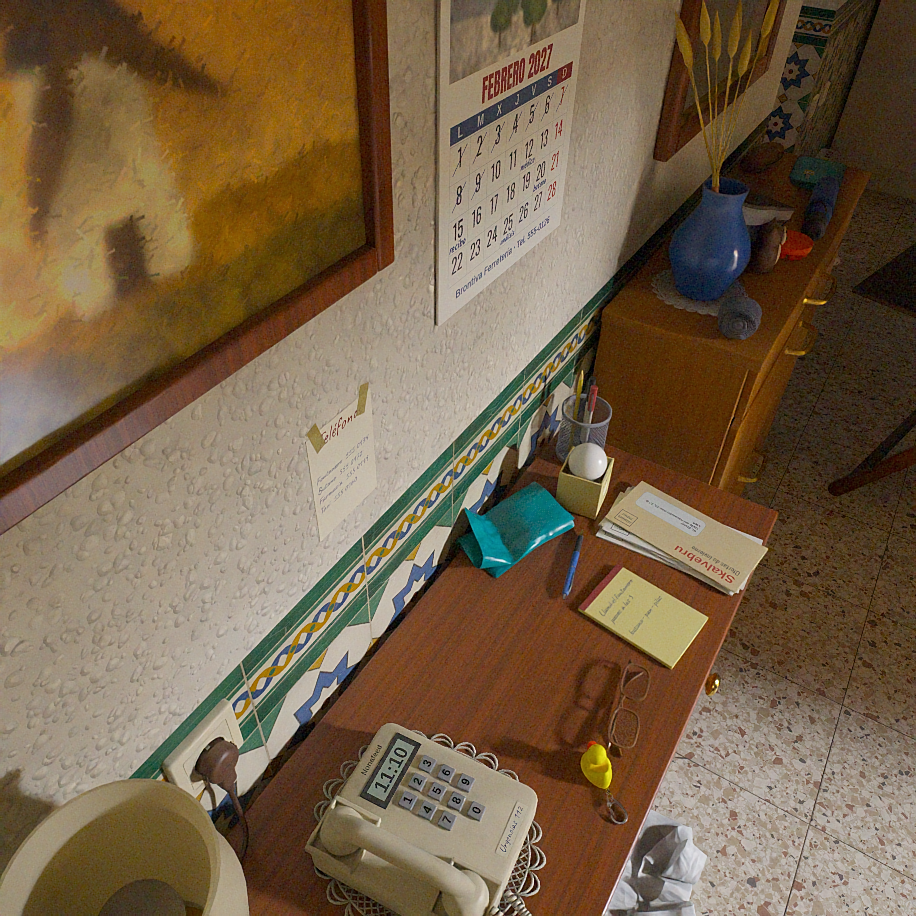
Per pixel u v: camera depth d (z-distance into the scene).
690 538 1.181
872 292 1.824
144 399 0.509
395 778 0.865
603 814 0.881
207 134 0.486
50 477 0.465
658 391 1.382
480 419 1.076
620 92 1.069
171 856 0.611
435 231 0.783
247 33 0.483
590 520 1.218
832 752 1.771
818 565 2.181
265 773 0.913
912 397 2.770
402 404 0.861
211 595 0.686
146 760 0.696
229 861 0.539
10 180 0.391
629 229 1.339
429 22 0.648
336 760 0.921
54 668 0.555
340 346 0.714
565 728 0.958
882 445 2.347
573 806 0.887
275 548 0.747
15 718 0.541
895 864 1.594
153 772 0.712
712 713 1.836
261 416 0.652
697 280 1.317
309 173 0.580
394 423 0.861
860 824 1.652
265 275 0.581
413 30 0.633
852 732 1.808
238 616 0.736
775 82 1.918
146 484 0.565
